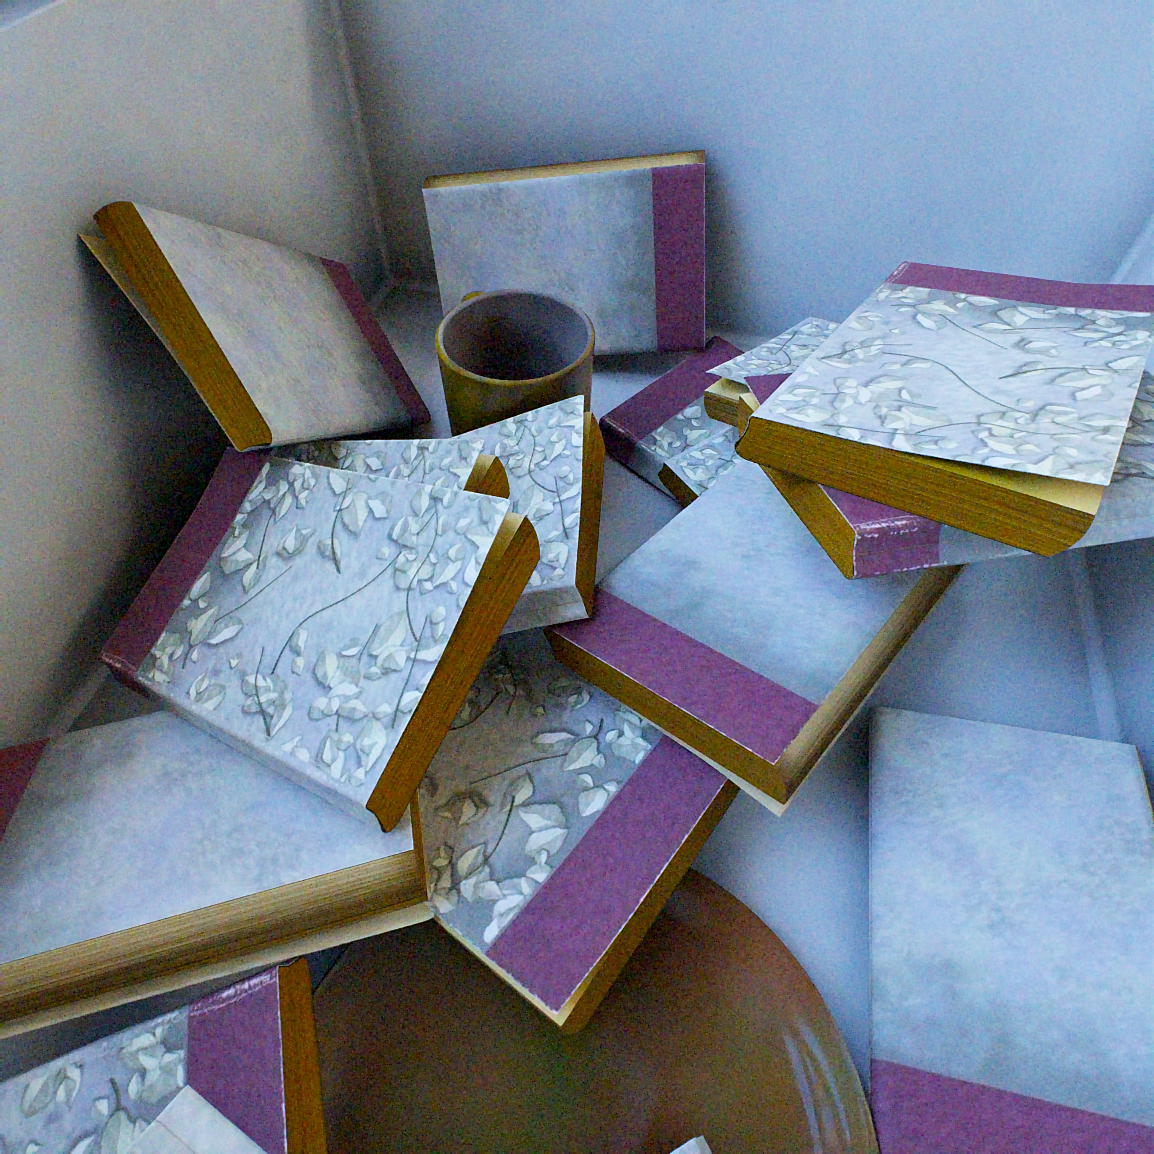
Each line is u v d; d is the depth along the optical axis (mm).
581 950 232
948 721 329
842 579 304
